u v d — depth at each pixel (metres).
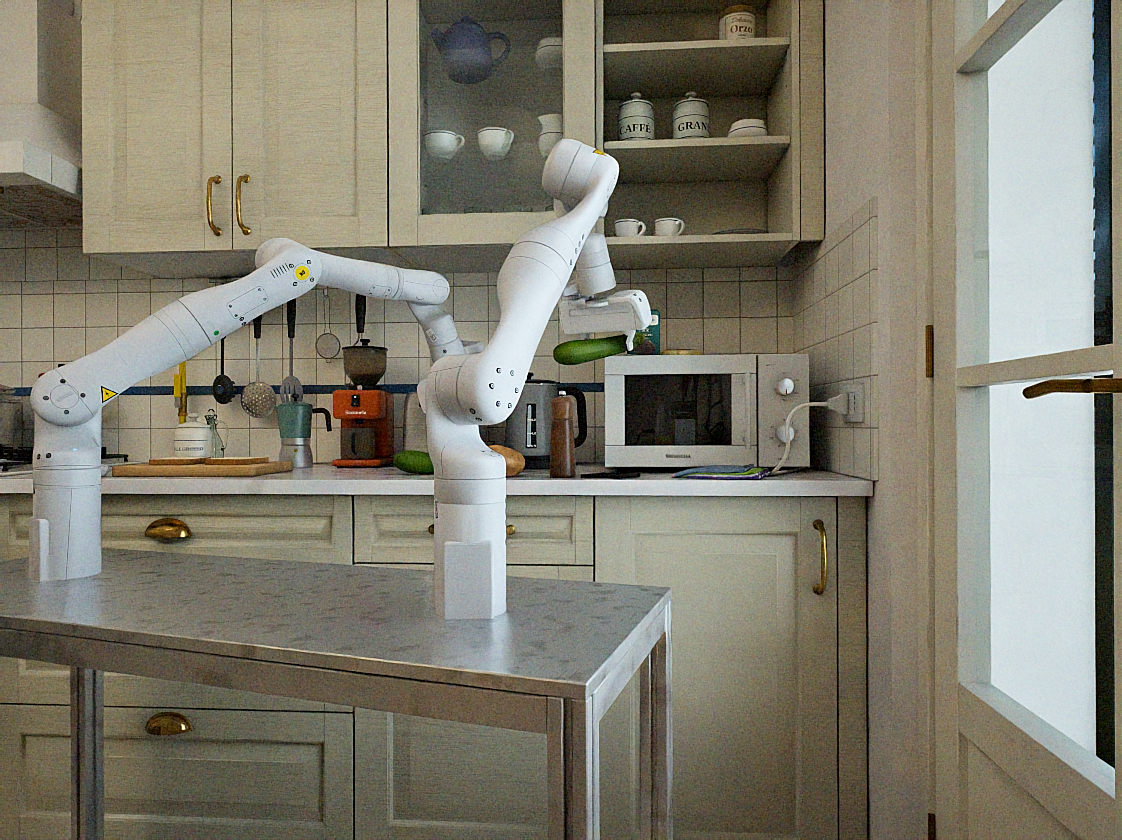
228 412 2.158
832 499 1.467
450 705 0.736
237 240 1.821
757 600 1.479
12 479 1.559
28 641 0.931
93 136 1.850
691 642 1.489
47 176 1.768
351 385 2.072
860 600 1.464
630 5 2.011
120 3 1.850
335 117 1.803
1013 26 1.067
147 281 2.177
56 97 2.036
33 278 2.204
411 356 2.116
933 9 1.285
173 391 2.166
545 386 1.852
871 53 1.435
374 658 0.764
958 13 1.207
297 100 1.811
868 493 1.424
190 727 1.566
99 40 1.849
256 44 1.817
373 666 0.763
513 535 1.521
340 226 1.801
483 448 0.961
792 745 1.480
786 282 2.035
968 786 1.201
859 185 1.508
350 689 0.774
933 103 1.286
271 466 1.692
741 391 1.639
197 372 2.165
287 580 1.145
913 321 1.341
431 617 0.924
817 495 1.431
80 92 2.128
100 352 1.180
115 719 1.582
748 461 1.638
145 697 1.577
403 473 1.684
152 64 1.839
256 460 1.707
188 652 0.847
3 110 1.920
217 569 1.234
